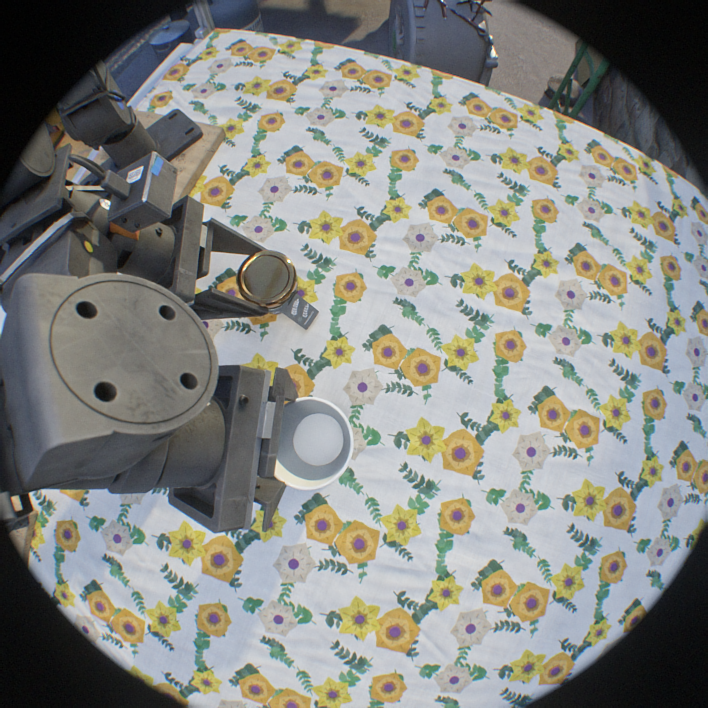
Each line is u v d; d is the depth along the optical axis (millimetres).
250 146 466
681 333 407
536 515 363
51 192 184
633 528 357
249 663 329
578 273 424
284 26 1685
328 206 444
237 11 1200
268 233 435
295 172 455
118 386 98
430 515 364
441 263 426
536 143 469
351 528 361
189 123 444
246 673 326
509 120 478
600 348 403
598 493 367
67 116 294
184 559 353
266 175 455
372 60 504
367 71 498
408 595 346
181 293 279
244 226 438
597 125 1514
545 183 453
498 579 349
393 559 354
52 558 348
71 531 356
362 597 346
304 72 499
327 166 457
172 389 112
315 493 369
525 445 379
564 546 355
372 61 504
